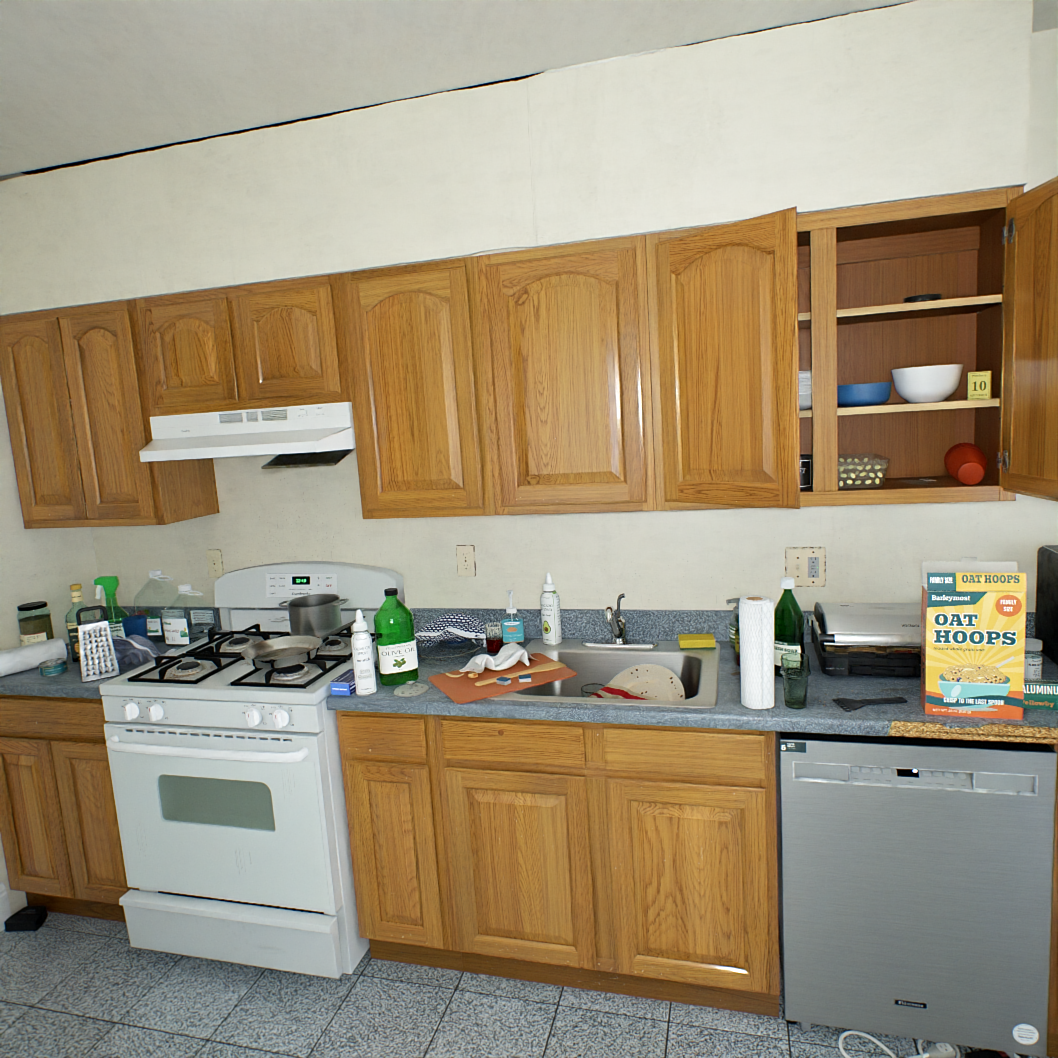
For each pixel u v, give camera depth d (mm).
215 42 1808
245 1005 2266
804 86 1914
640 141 2037
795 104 1926
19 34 1716
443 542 2722
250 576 2851
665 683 2302
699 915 2028
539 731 2071
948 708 1811
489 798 2148
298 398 2448
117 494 2677
